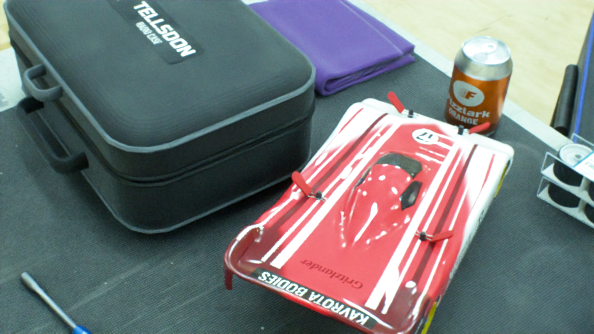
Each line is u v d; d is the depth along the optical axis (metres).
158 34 0.910
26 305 0.824
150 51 0.887
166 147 0.804
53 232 0.895
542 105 2.273
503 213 0.935
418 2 2.632
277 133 0.891
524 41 2.492
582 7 2.639
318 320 0.822
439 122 0.914
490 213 0.935
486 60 0.955
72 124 0.892
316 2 1.199
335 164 0.839
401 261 0.745
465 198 0.809
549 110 2.258
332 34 1.145
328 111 1.056
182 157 0.826
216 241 0.892
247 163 0.889
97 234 0.895
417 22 2.549
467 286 0.858
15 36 0.966
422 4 2.624
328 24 1.162
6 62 1.117
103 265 0.864
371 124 0.886
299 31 1.147
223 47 0.897
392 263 0.743
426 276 0.729
